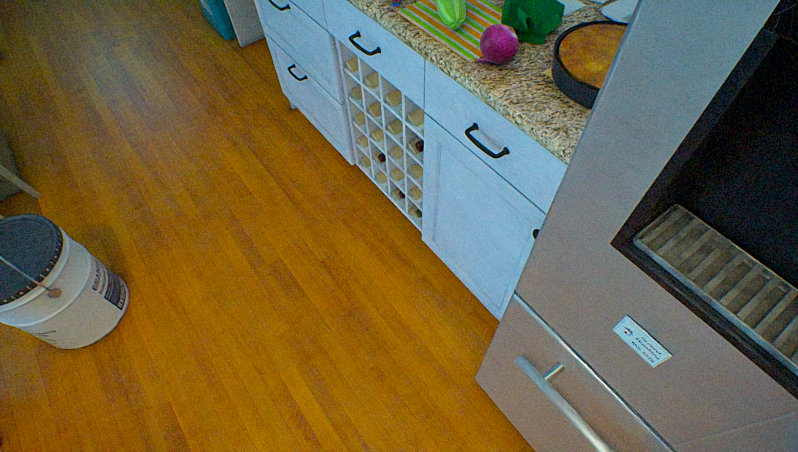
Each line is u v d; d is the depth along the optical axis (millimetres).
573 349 755
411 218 1663
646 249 500
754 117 413
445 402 1408
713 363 497
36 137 2179
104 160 2068
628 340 599
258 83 2331
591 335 678
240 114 2202
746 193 458
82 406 1446
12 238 1346
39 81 2435
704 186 494
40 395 1471
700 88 349
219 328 1578
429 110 1084
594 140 468
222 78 2369
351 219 1817
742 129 428
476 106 919
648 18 353
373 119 1462
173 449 1363
